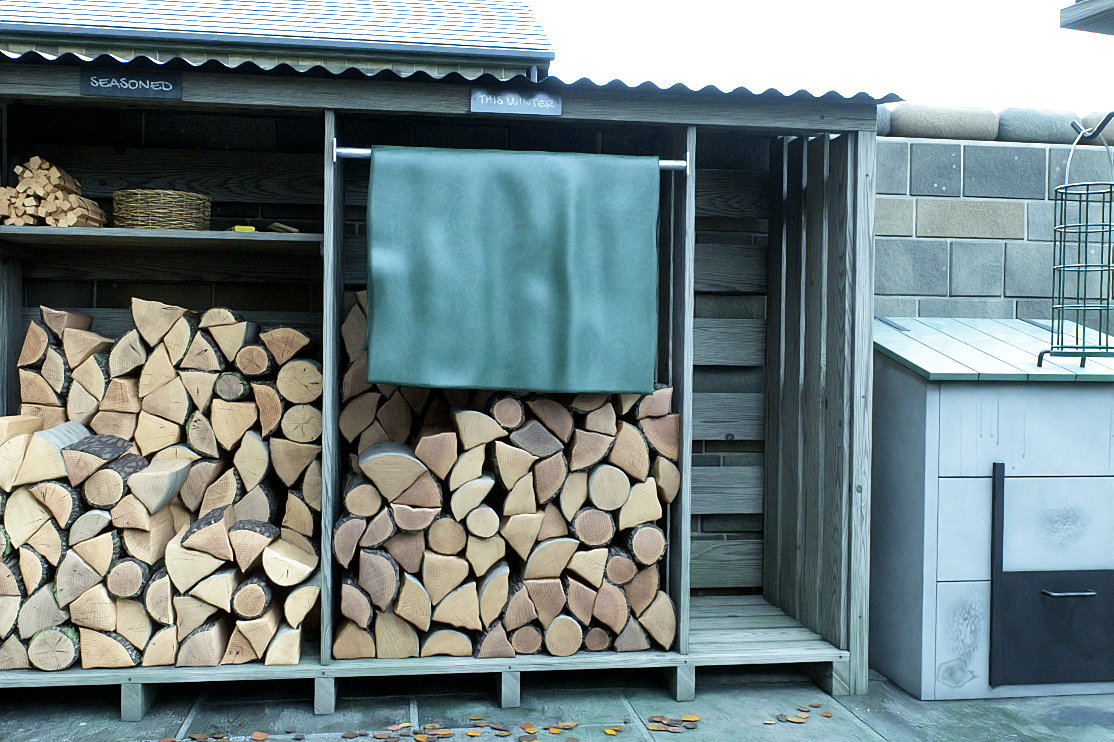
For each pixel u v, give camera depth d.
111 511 2.574
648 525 2.748
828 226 2.908
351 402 2.953
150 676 2.537
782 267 3.259
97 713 2.588
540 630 2.735
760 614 3.189
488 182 2.619
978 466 2.764
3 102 2.795
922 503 2.755
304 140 3.246
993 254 3.581
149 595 2.580
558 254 2.642
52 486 2.534
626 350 2.685
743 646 2.836
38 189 2.727
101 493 2.575
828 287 2.904
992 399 2.766
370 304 2.622
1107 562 2.821
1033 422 2.784
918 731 2.530
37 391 2.832
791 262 3.178
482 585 2.718
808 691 2.822
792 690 2.829
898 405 2.891
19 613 2.535
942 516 2.752
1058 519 2.799
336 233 2.757
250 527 2.641
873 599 3.031
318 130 3.252
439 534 2.703
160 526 2.694
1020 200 3.599
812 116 2.750
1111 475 2.819
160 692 2.747
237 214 3.224
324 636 2.614
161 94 2.511
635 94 2.682
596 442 2.723
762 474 3.425
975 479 2.763
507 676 2.660
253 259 3.185
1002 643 2.772
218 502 2.889
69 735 2.439
